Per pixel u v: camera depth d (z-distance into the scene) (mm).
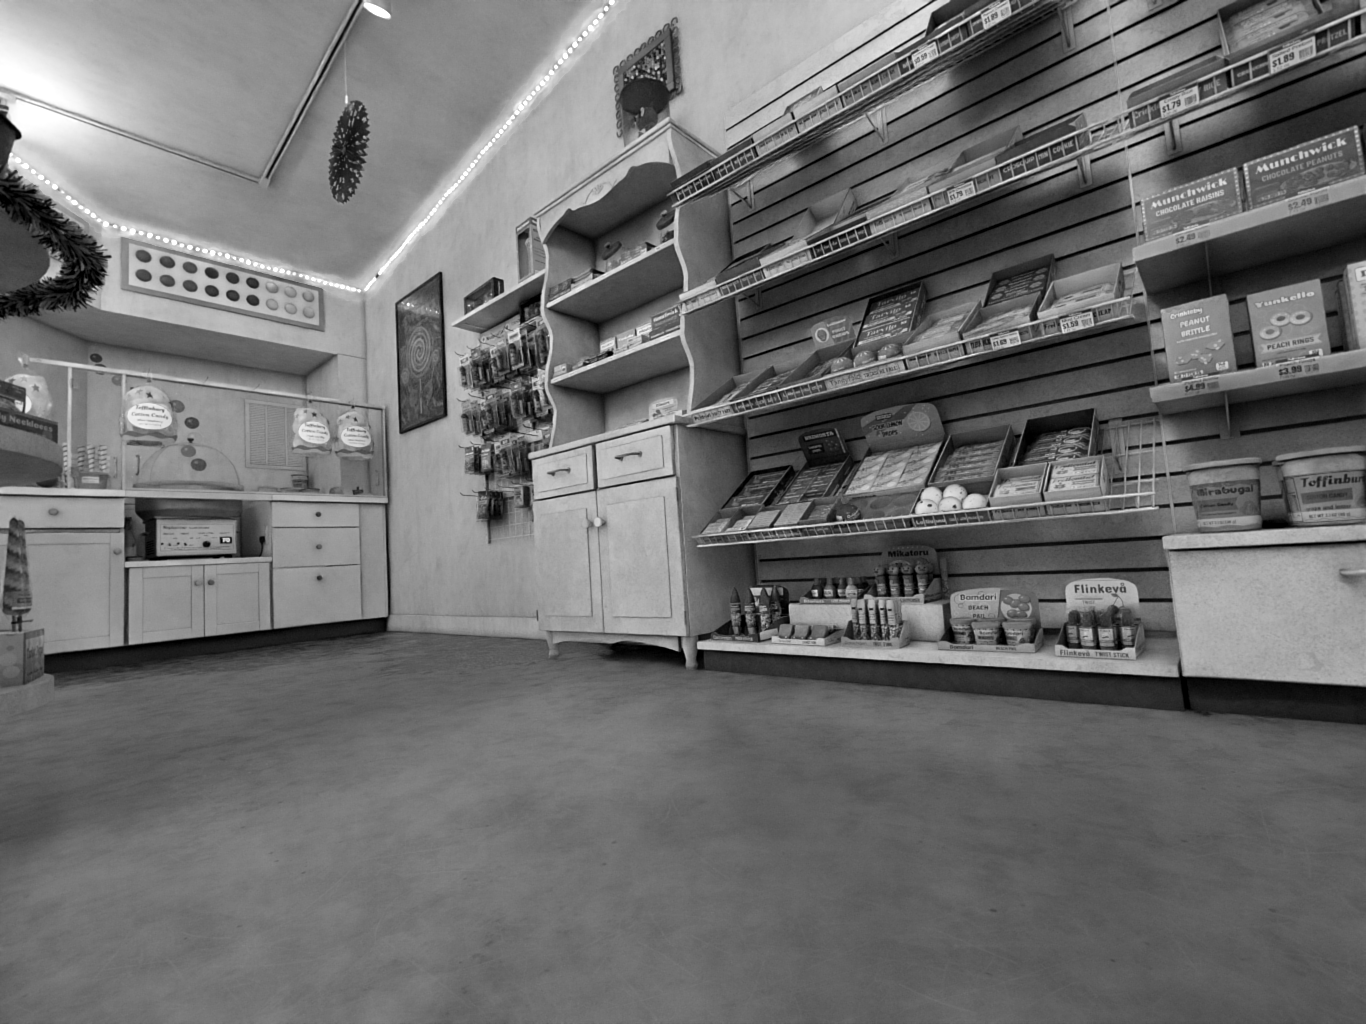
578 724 1438
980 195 1499
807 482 2014
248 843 892
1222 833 736
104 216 3598
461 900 698
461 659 2652
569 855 789
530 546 3281
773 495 2062
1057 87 1695
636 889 697
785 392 1815
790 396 1816
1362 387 1315
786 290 2250
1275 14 1309
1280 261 1400
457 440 3788
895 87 1727
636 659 2339
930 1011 487
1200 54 1502
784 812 877
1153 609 1541
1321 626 1068
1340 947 528
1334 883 621
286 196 3699
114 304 3630
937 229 1900
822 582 2054
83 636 3163
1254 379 1201
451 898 704
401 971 579
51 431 1143
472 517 3662
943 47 1543
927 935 581
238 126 3197
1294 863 662
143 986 582
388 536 4390
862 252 2073
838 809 875
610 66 2923
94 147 3164
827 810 874
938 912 616
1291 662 1092
